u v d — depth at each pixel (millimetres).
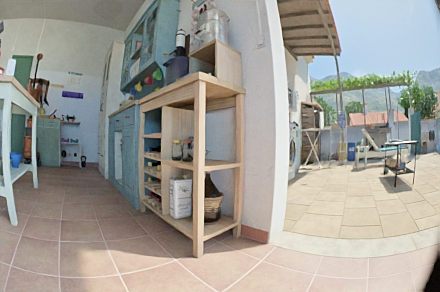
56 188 1590
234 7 1381
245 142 1264
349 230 845
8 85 534
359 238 680
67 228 892
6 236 319
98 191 1966
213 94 1299
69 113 3315
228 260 907
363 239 640
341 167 3534
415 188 590
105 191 2032
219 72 1117
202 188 979
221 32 1211
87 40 3582
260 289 622
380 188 1295
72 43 3288
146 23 2185
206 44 1182
